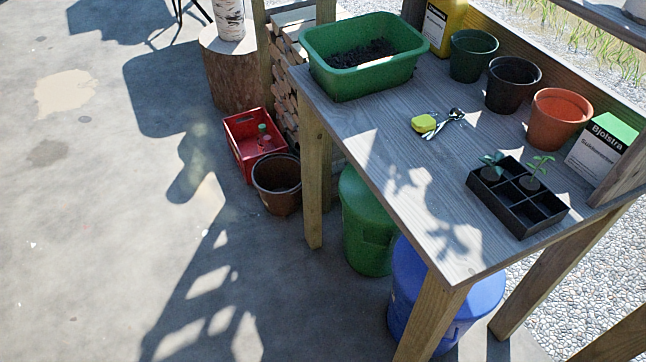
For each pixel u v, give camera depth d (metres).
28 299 1.576
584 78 0.890
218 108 2.324
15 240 1.752
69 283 1.621
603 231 0.957
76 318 1.527
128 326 1.508
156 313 1.541
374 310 1.551
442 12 1.070
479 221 0.785
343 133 0.948
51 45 2.774
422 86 1.068
